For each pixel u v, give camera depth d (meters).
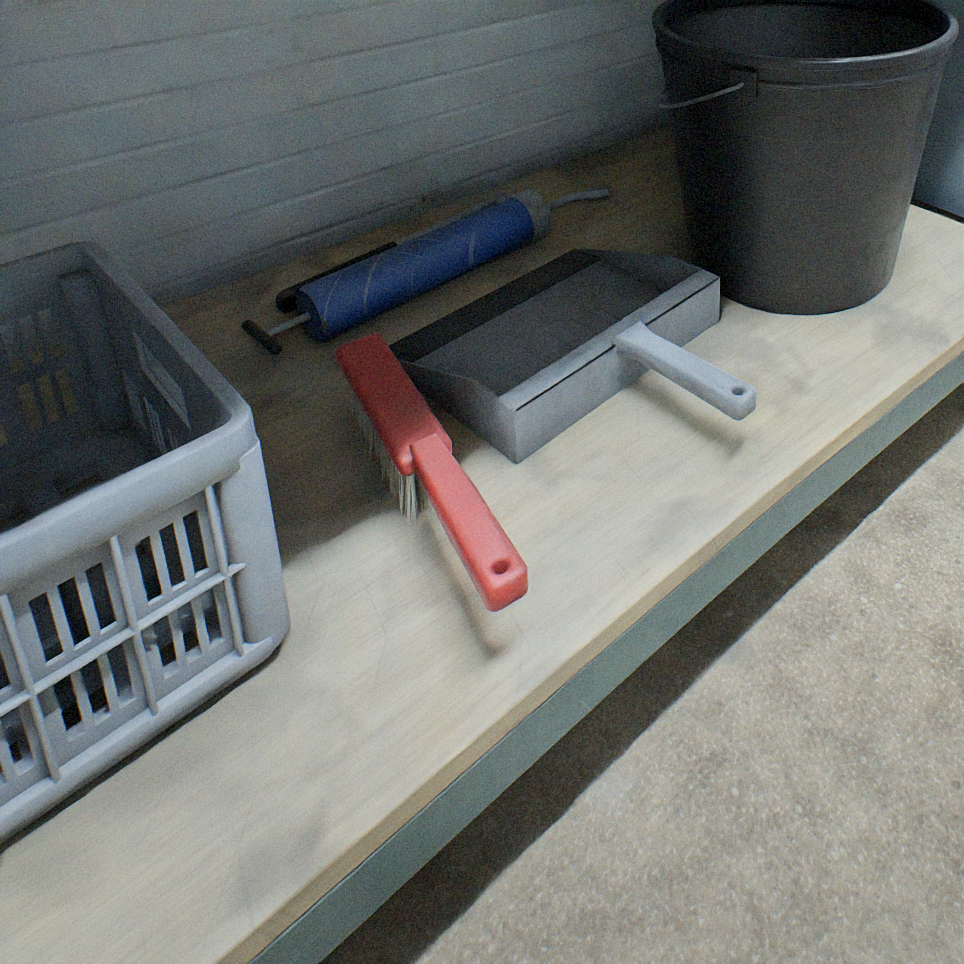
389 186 1.100
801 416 0.760
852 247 0.863
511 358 0.827
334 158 1.041
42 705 0.483
